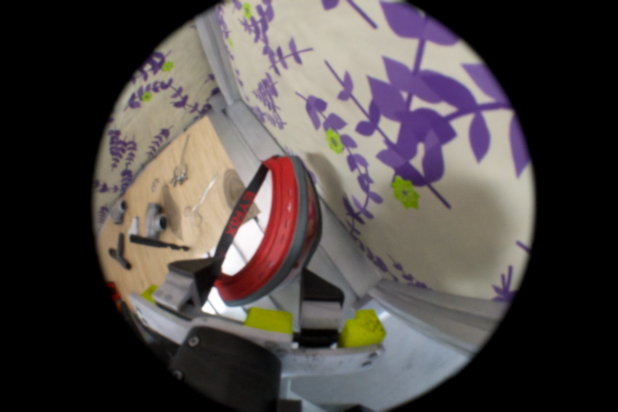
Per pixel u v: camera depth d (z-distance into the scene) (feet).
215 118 1.150
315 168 0.809
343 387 2.652
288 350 0.189
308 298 0.305
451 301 0.335
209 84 0.963
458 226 0.260
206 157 1.048
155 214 0.839
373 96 0.272
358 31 0.174
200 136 1.096
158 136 0.958
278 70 0.472
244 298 0.403
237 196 0.987
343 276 0.919
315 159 0.738
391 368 2.831
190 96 0.925
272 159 0.533
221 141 1.090
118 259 0.690
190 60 0.655
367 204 0.579
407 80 0.188
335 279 0.897
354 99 0.319
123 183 0.889
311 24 0.221
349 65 0.256
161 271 0.813
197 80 0.850
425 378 2.559
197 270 0.307
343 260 0.927
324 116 0.462
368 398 2.455
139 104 0.591
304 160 0.874
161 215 0.833
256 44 0.434
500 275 0.171
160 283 0.786
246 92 0.983
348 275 0.905
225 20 0.416
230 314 0.800
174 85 0.730
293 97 0.530
